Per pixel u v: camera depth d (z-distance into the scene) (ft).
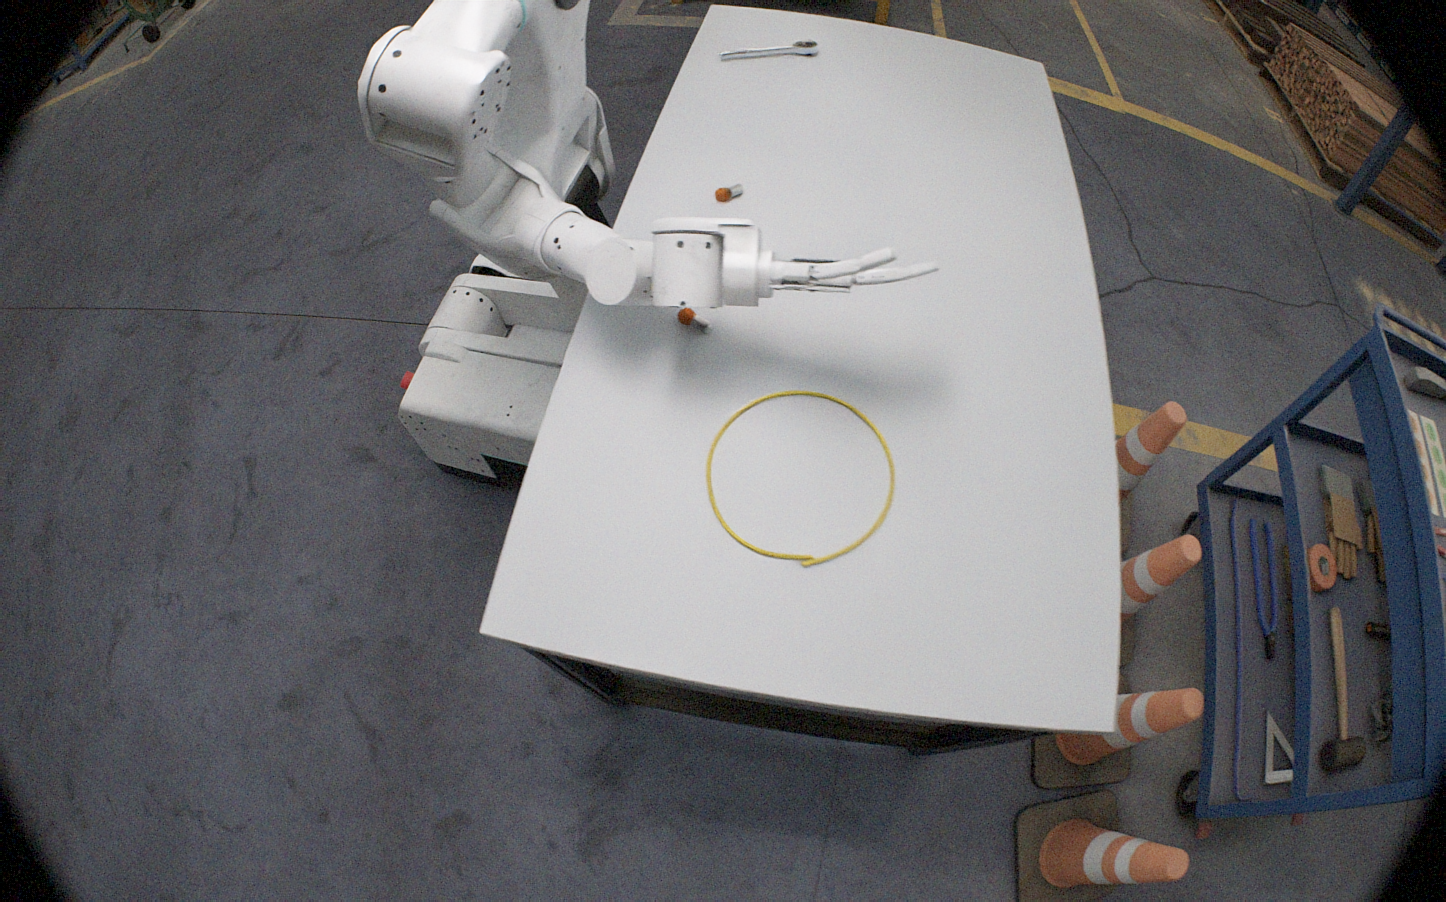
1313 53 7.035
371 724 4.657
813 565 2.477
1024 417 2.719
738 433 2.692
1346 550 3.349
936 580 2.446
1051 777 4.399
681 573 2.469
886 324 2.903
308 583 5.110
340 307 6.283
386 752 4.573
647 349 2.853
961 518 2.542
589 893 4.196
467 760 4.578
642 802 4.483
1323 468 3.609
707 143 3.396
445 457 4.994
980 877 4.183
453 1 1.823
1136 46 8.769
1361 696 2.980
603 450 2.667
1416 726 1.970
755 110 3.522
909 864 4.258
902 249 3.083
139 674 4.683
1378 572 3.327
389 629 4.971
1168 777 4.377
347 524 5.327
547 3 2.126
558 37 2.363
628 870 4.275
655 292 2.386
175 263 6.789
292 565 5.171
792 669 2.326
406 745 4.604
